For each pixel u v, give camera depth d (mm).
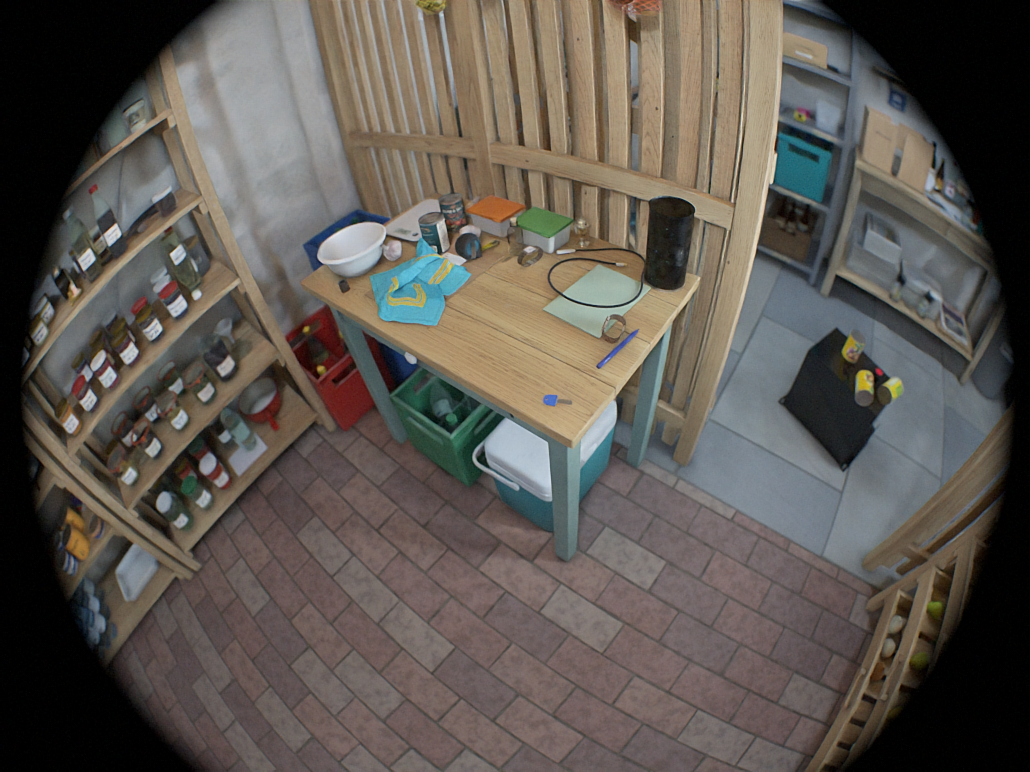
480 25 888
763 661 1102
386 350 1819
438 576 1435
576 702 1126
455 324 990
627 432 1724
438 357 931
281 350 1475
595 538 1476
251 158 1335
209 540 1545
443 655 1257
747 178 777
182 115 759
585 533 1489
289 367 1537
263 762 948
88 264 747
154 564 1321
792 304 2105
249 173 1368
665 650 1197
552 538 1490
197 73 921
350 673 1216
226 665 1197
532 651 1249
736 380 1825
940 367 1718
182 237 1258
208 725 1007
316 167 1555
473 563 1457
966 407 1520
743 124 765
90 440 1125
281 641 1280
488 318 991
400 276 1066
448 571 1444
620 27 704
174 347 1423
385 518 1587
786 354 1890
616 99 861
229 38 927
